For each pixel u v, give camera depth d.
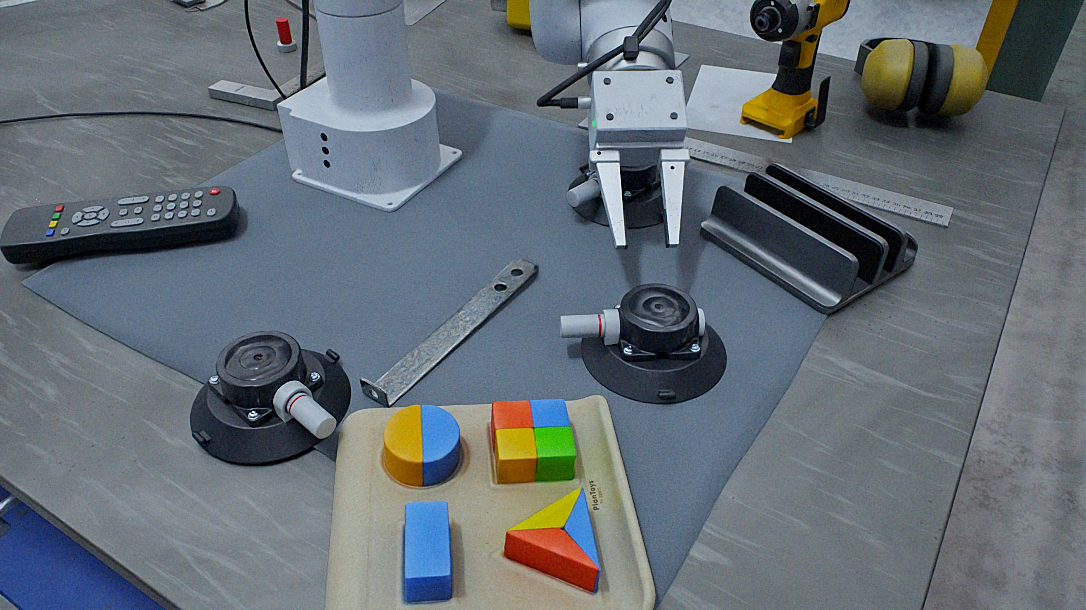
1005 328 2.027
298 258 0.730
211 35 1.127
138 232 0.719
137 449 0.566
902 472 0.555
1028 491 1.647
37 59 1.063
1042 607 1.453
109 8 1.203
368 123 0.766
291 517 0.524
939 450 0.569
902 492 0.542
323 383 0.585
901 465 0.559
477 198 0.808
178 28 1.146
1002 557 1.530
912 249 0.722
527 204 0.800
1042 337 2.002
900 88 0.893
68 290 0.694
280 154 0.872
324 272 0.715
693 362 0.605
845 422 0.589
